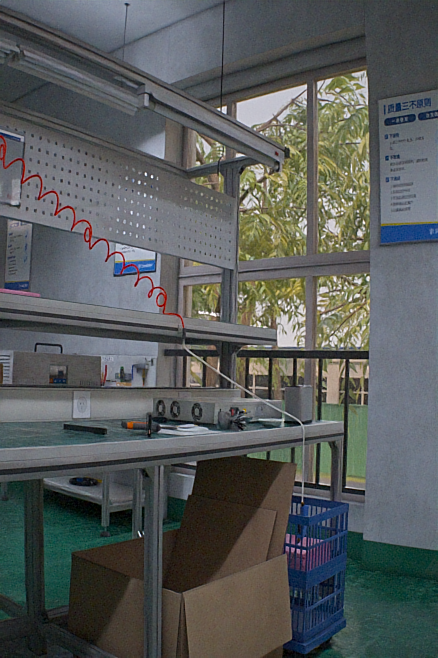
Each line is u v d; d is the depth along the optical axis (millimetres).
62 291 5653
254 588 2150
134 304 5039
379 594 3203
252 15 4422
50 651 2359
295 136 10807
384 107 3729
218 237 3076
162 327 2412
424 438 3492
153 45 5071
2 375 2492
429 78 3543
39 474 1506
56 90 5925
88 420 2374
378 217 3742
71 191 2356
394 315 3651
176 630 1861
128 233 2598
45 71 4064
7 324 2368
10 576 3215
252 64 4545
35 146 2216
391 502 3598
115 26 4972
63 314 2036
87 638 2100
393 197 3677
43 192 2250
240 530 2464
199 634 1894
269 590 2218
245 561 2392
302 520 2386
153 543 1824
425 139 3552
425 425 3493
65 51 1985
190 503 2662
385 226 3705
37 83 6029
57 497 5410
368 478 3703
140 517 3549
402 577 3476
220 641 1967
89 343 5372
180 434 2017
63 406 2283
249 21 4437
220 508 2562
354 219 13637
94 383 2901
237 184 3216
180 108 2382
